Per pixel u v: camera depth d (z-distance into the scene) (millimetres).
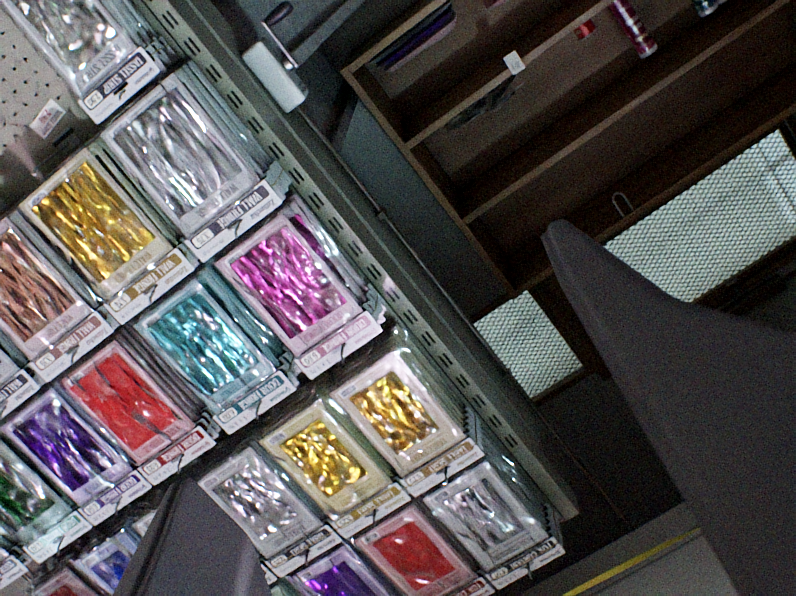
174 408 1461
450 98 2376
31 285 1366
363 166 2591
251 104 1374
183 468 1619
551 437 2944
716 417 52
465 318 1693
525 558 1561
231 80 1358
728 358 55
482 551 1560
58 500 1543
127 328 1474
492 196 2359
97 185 1303
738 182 2614
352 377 1448
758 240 2687
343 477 1496
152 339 1411
